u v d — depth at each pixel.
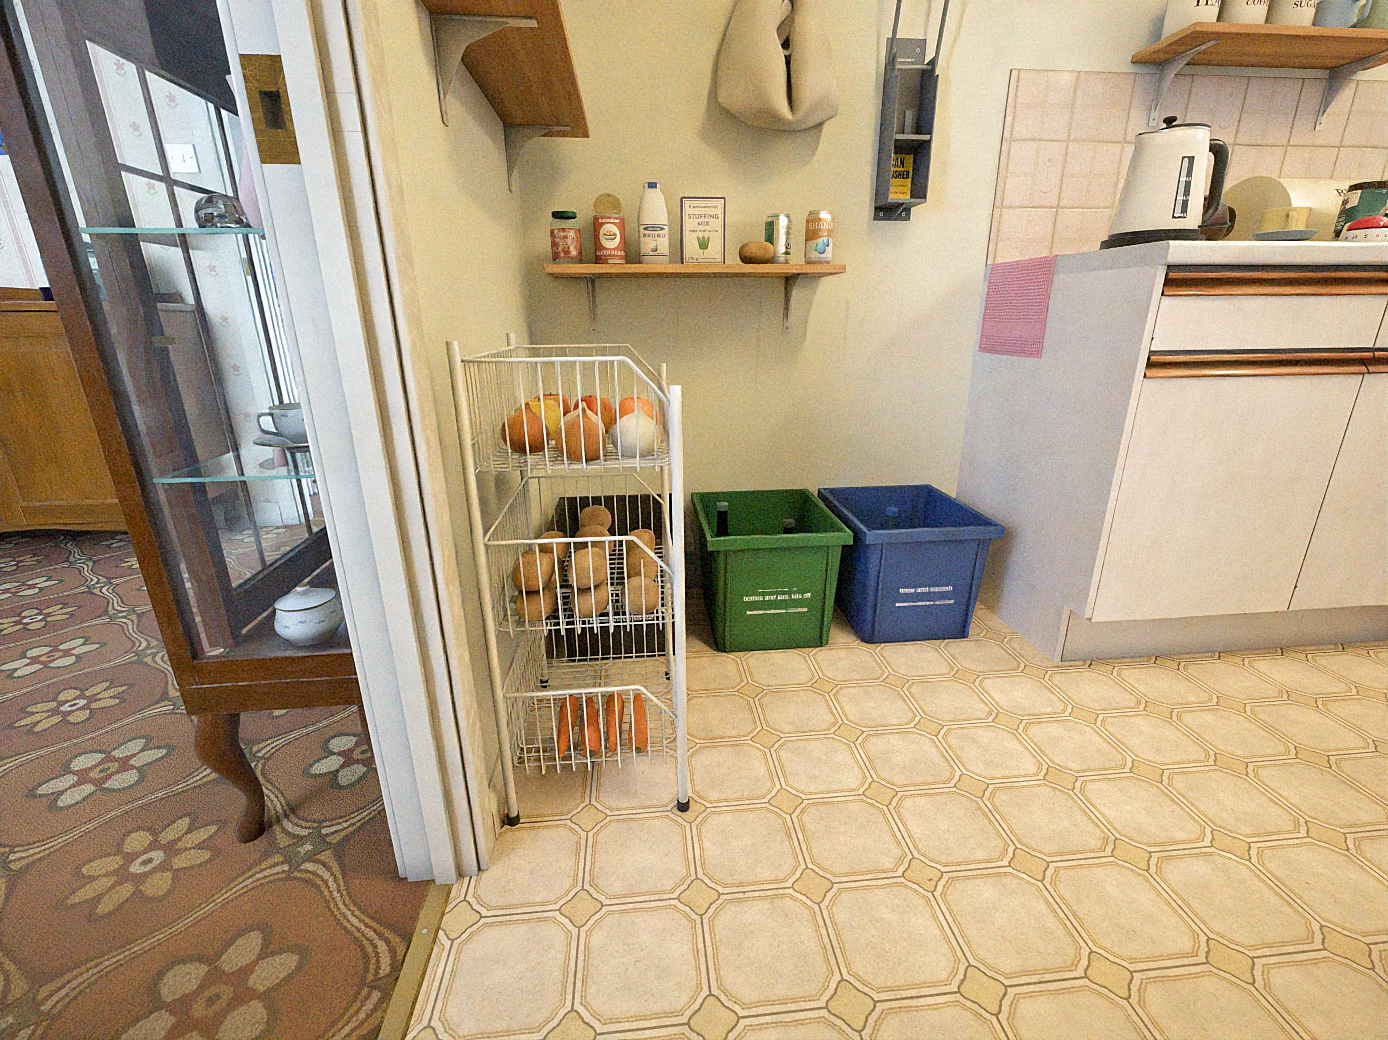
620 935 0.835
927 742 1.206
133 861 0.954
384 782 0.865
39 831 1.012
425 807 0.864
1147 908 0.867
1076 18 1.529
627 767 1.145
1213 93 1.609
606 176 1.533
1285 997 0.753
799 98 1.406
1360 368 1.246
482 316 1.091
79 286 0.723
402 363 0.696
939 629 1.568
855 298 1.686
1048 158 1.618
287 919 0.860
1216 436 1.262
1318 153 1.684
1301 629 1.525
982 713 1.292
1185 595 1.378
